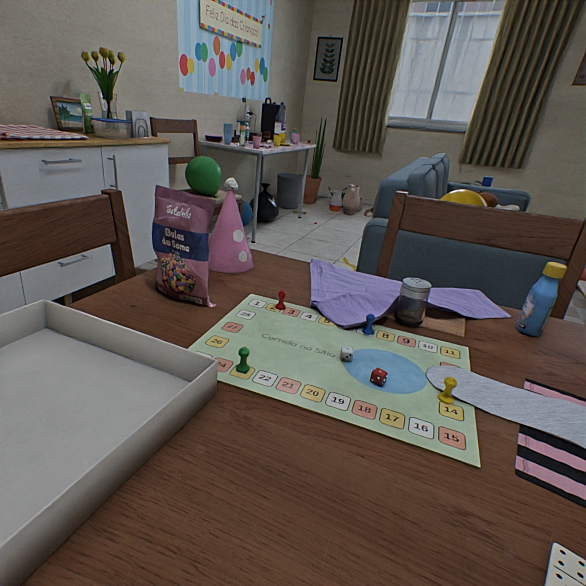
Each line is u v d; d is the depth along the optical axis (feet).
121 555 1.036
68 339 1.827
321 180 16.713
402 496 1.257
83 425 1.383
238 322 2.103
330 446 1.403
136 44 8.666
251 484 1.239
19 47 6.682
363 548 1.103
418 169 7.289
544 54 13.709
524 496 1.314
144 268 9.115
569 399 1.794
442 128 15.734
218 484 1.230
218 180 9.363
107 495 1.153
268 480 1.257
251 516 1.149
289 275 2.773
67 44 7.352
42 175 5.816
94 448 1.302
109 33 8.047
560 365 2.044
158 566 1.019
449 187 11.225
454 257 6.328
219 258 2.708
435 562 1.094
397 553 1.102
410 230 3.431
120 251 2.563
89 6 7.582
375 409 1.589
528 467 1.419
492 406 1.682
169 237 2.172
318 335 2.059
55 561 1.017
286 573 1.028
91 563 1.016
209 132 11.625
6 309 5.826
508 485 1.344
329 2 15.730
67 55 7.390
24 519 1.092
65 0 7.181
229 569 1.024
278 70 14.529
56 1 7.053
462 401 1.692
